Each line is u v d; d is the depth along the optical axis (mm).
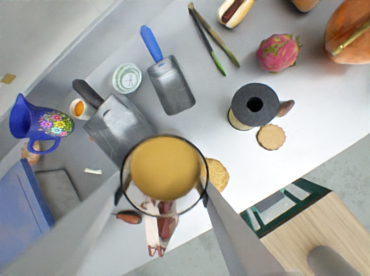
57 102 449
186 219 344
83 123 430
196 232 337
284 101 314
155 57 337
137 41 406
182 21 380
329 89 296
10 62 306
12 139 461
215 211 81
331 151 288
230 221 72
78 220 59
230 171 329
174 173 111
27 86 372
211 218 86
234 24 317
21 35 280
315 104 300
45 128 346
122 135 396
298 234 384
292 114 309
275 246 394
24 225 309
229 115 315
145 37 327
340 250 358
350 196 985
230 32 350
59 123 374
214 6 363
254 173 318
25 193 315
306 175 1059
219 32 356
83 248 53
